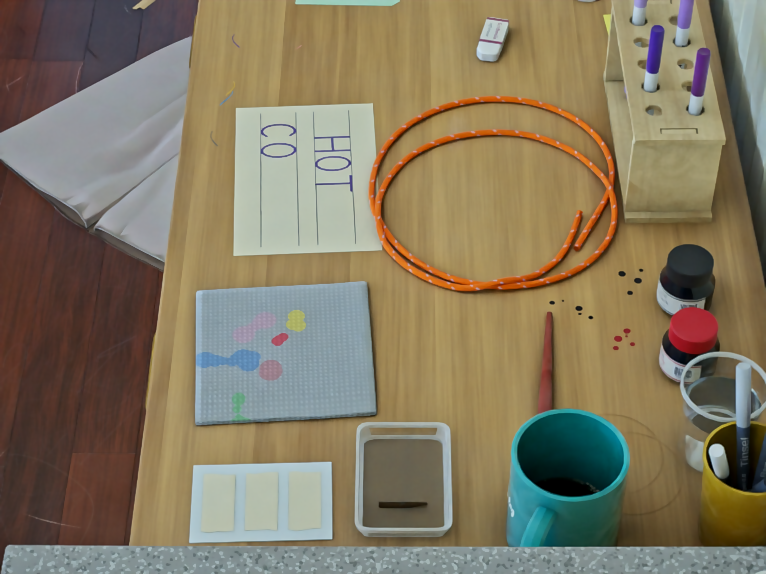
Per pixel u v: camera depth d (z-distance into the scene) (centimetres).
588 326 144.4
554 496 120.5
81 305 249.3
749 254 149.9
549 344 142.2
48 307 249.1
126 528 222.9
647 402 138.8
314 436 136.7
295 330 143.6
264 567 110.3
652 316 145.1
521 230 152.0
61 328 246.3
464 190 155.5
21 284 252.2
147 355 242.8
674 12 157.4
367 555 110.9
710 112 148.1
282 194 155.3
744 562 110.3
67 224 260.5
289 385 139.6
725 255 149.8
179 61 284.0
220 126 161.6
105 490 226.9
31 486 227.4
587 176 156.7
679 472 134.0
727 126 161.1
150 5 296.5
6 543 221.3
